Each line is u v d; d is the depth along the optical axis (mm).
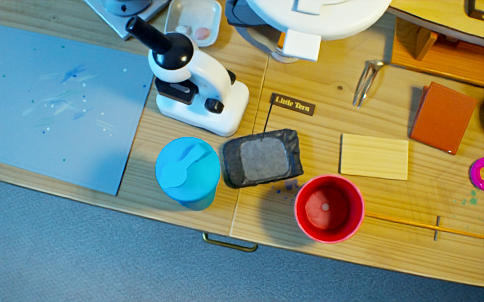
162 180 770
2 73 1029
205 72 843
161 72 839
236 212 961
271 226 954
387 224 954
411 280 1803
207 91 897
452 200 965
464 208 961
